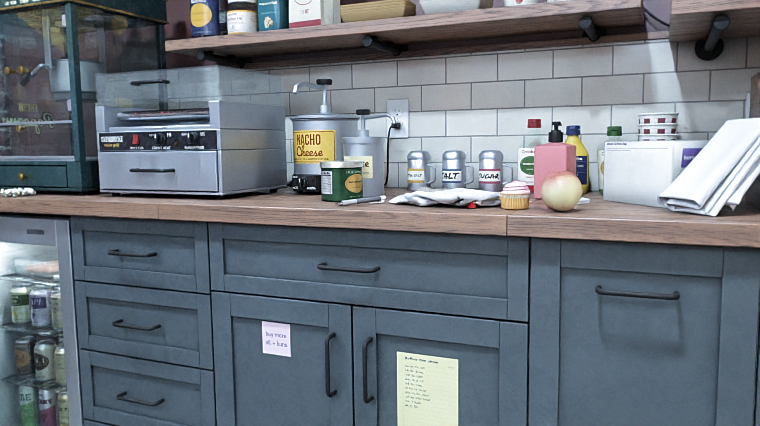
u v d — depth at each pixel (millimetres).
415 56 1850
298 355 1436
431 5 1639
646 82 1611
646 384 1136
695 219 1075
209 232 1495
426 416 1319
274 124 1773
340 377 1388
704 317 1086
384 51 1905
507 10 1508
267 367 1475
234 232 1465
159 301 1581
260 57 2086
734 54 1526
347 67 1949
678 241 1063
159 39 2030
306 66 2007
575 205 1213
